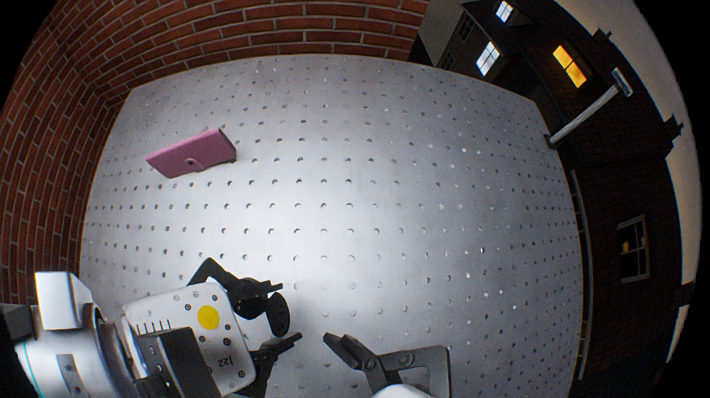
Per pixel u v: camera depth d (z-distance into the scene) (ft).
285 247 1.359
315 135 1.599
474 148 1.723
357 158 1.574
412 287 1.357
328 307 1.281
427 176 1.588
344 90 1.756
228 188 1.428
